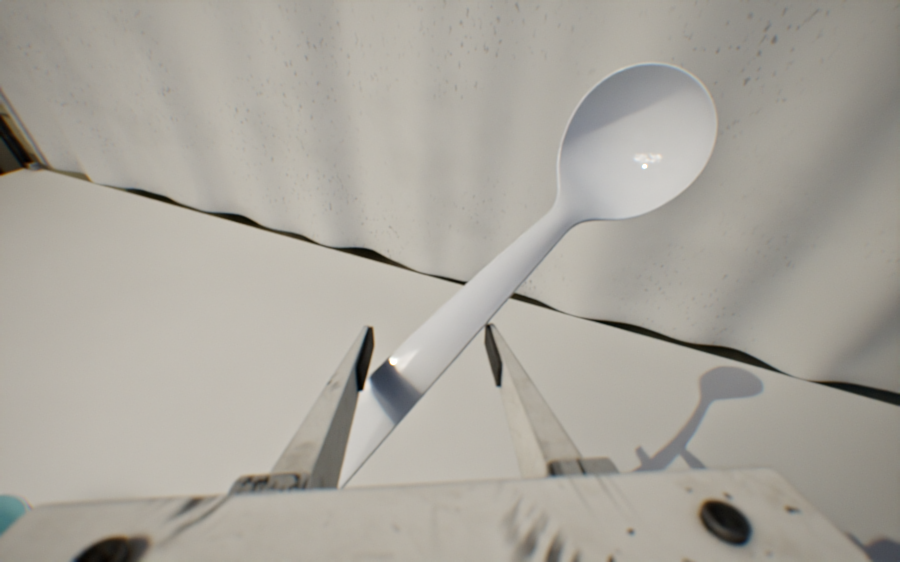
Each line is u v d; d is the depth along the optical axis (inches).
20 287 24.92
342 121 23.99
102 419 18.20
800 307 20.44
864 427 19.74
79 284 25.40
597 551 2.01
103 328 22.56
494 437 18.40
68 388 19.39
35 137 36.39
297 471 3.30
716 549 2.03
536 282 25.55
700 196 18.97
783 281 20.19
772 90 15.70
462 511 2.21
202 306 24.34
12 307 23.52
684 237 20.44
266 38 22.12
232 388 19.82
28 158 37.69
